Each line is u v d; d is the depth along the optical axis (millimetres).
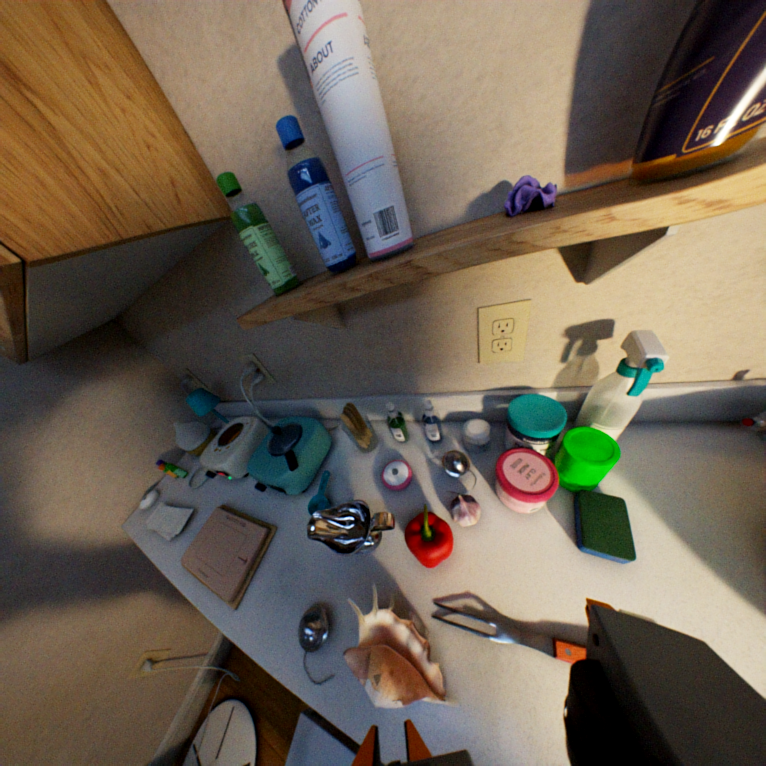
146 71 218
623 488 322
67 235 172
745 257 199
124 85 202
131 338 751
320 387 637
